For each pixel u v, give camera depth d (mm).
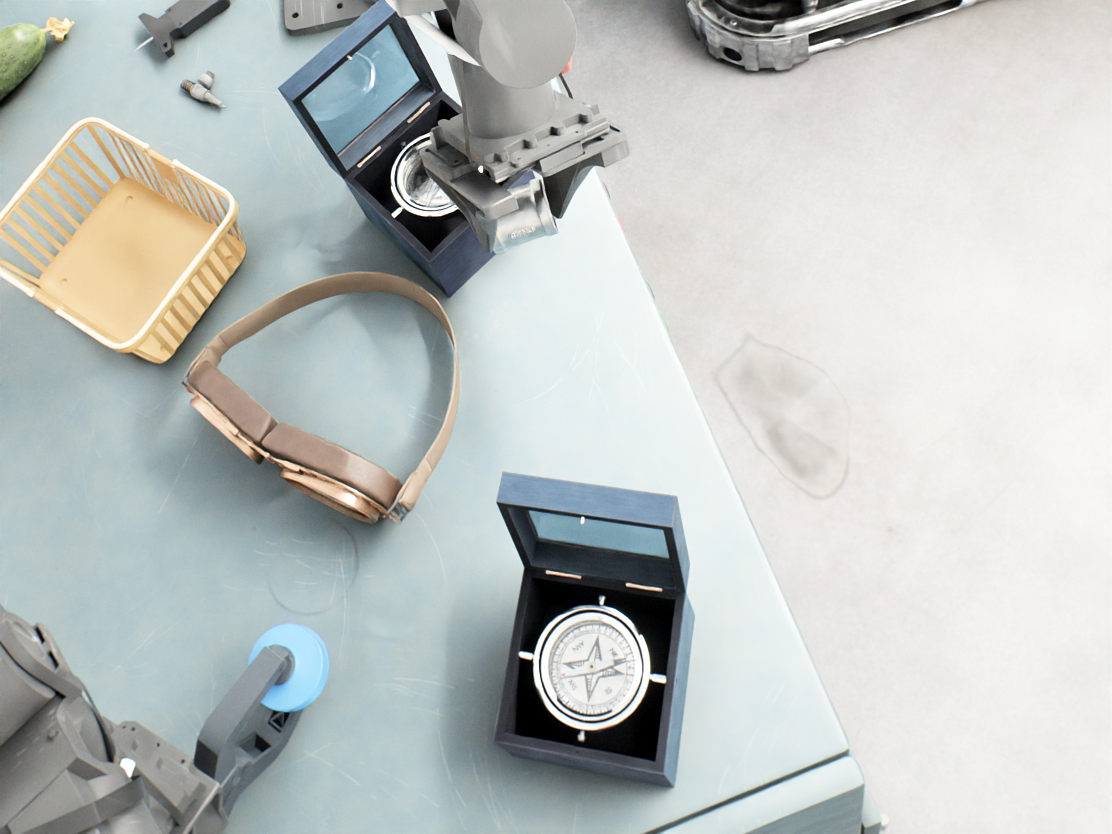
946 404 1954
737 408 2011
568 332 1046
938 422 1944
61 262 1161
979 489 1888
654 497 810
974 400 1949
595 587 888
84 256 1164
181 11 1262
